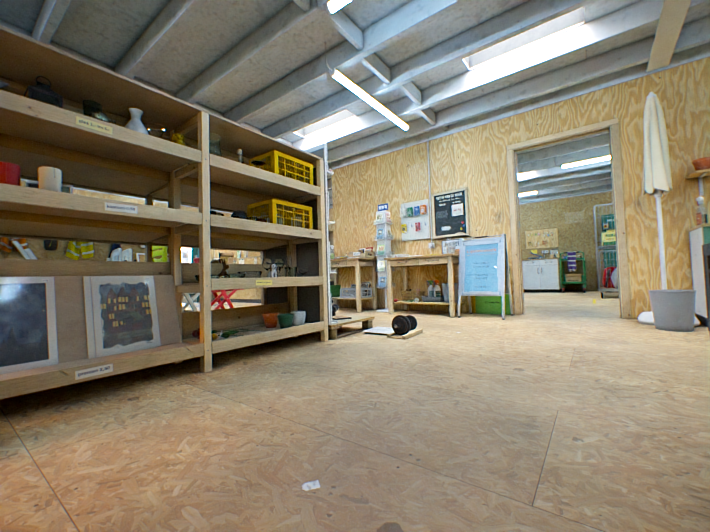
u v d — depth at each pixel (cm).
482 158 416.7
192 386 155.0
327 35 288.1
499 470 81.3
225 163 194.3
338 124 453.0
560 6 244.4
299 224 254.1
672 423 103.3
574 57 327.7
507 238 397.4
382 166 508.4
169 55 307.3
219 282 187.5
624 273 329.6
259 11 260.3
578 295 675.1
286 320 234.4
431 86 369.6
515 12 263.2
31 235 182.1
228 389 149.1
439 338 255.6
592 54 324.0
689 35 285.8
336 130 455.0
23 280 147.8
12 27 266.0
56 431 111.0
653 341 221.9
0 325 138.3
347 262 483.1
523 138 388.2
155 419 118.4
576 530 61.7
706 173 284.2
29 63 140.9
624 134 331.8
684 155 305.2
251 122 441.3
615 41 306.6
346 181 551.9
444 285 405.6
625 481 75.6
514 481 76.8
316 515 67.7
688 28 286.3
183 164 193.1
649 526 62.1
